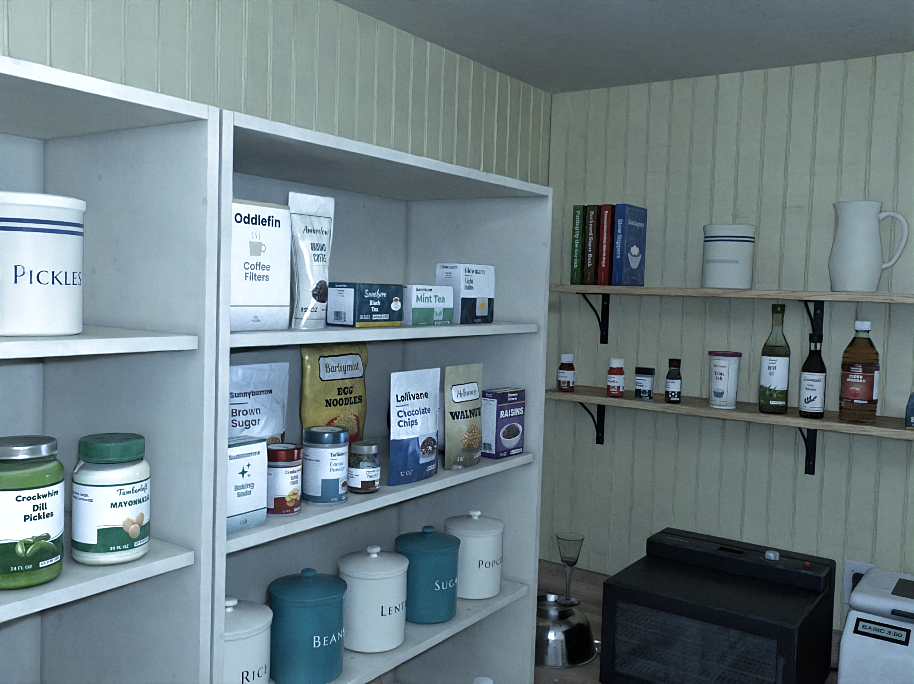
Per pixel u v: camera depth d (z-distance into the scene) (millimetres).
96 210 1212
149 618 1168
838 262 1992
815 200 2180
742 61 2176
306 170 1524
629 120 2461
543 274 1813
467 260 1923
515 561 1873
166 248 1125
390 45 1968
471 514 1795
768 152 2243
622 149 2475
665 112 2399
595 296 2537
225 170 1097
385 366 1981
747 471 2297
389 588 1486
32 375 1292
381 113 1956
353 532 1923
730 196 2302
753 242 2150
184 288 1106
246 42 1624
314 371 1555
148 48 1451
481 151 2306
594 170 2528
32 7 1286
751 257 2146
